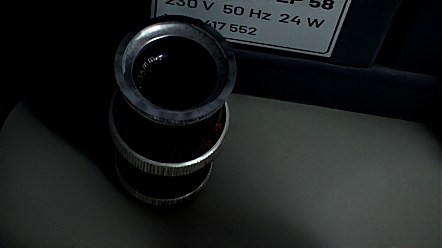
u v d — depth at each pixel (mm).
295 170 304
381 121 314
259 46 282
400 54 277
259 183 300
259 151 305
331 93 299
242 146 305
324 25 269
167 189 281
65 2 274
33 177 294
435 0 255
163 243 288
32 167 295
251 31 275
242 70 294
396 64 282
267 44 280
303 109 314
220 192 298
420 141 313
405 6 261
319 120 312
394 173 307
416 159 310
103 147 300
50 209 290
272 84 298
